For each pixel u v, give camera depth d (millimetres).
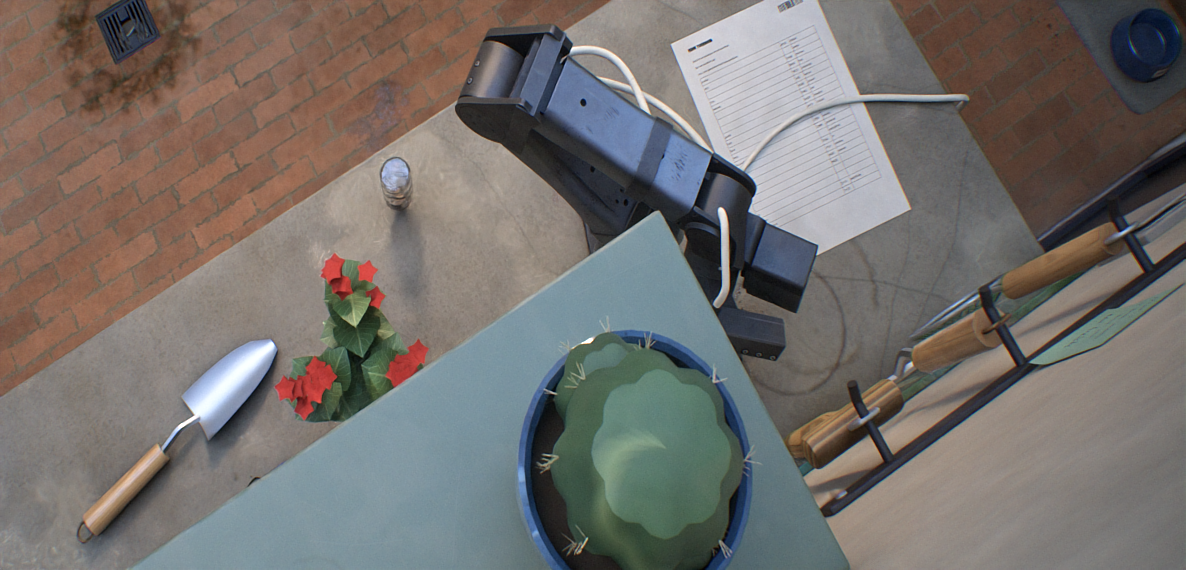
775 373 1258
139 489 1226
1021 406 655
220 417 1250
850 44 1347
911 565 482
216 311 1289
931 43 2288
